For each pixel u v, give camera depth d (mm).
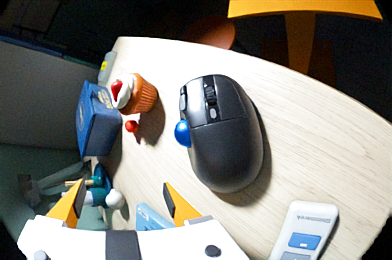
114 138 317
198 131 127
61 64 390
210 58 196
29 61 284
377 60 384
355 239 54
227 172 120
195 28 628
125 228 270
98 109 275
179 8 1335
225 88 138
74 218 61
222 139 120
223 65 183
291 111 129
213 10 1164
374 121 72
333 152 97
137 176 255
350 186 79
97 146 294
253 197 136
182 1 1419
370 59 418
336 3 135
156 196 219
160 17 1218
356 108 87
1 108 239
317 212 82
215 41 549
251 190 139
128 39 385
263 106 147
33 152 374
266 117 144
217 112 127
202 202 171
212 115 127
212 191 166
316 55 640
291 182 117
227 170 119
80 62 447
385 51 332
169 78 239
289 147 125
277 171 128
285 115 132
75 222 61
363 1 95
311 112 116
